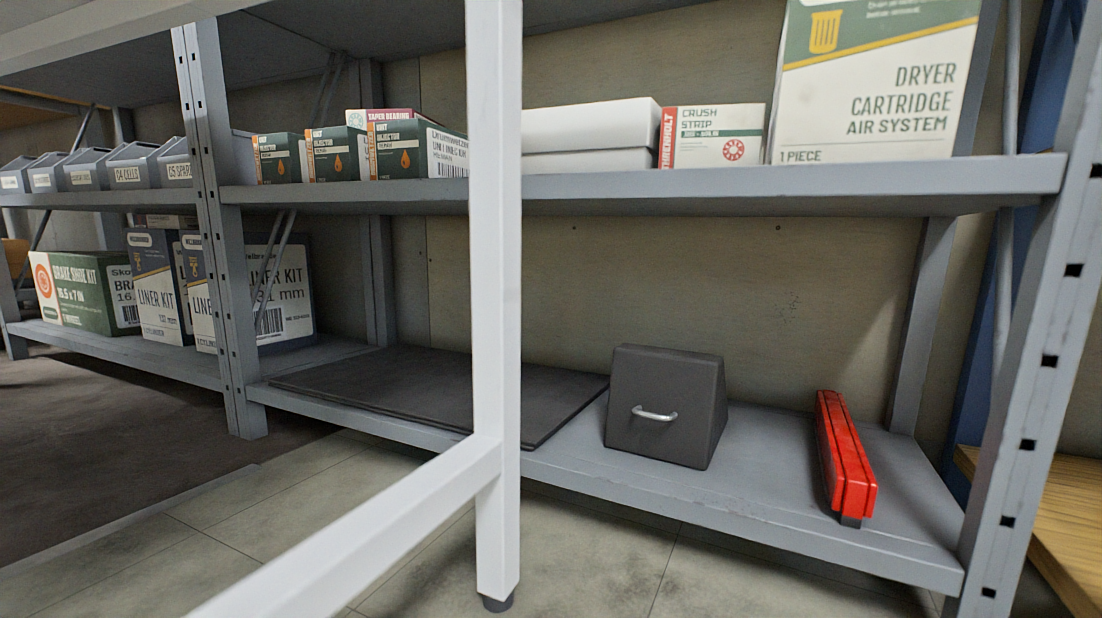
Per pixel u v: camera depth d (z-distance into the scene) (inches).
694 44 31.69
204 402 43.69
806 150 18.76
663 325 36.29
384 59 42.08
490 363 17.74
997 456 15.82
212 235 33.17
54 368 52.79
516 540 20.32
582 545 24.82
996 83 25.57
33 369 52.23
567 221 38.18
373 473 31.67
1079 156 13.64
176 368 39.09
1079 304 14.23
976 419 27.48
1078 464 25.68
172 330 46.13
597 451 25.75
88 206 43.79
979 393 27.19
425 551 24.03
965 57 16.51
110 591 20.87
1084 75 13.60
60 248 80.25
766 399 33.97
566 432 28.14
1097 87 13.22
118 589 21.00
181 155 35.63
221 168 32.03
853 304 30.47
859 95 17.80
